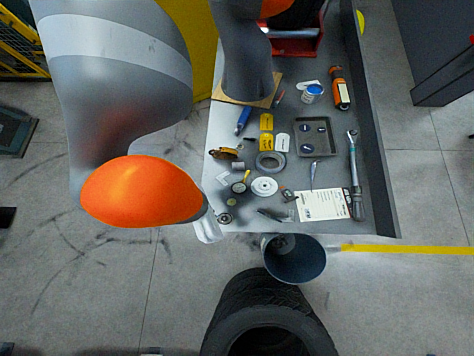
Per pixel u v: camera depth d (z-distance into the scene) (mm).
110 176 162
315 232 587
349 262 1355
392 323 1242
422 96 1671
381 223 565
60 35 131
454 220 1442
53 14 126
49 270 1346
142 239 1408
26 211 1475
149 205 173
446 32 1553
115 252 1381
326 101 736
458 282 1314
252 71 597
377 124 613
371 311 1263
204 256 1371
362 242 1396
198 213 298
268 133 692
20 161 1603
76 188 213
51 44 136
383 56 1945
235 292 985
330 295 1292
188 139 1661
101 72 140
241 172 648
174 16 1032
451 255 1367
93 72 139
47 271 1344
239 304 807
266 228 591
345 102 689
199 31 1167
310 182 636
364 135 666
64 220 1452
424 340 1214
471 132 1672
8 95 1813
